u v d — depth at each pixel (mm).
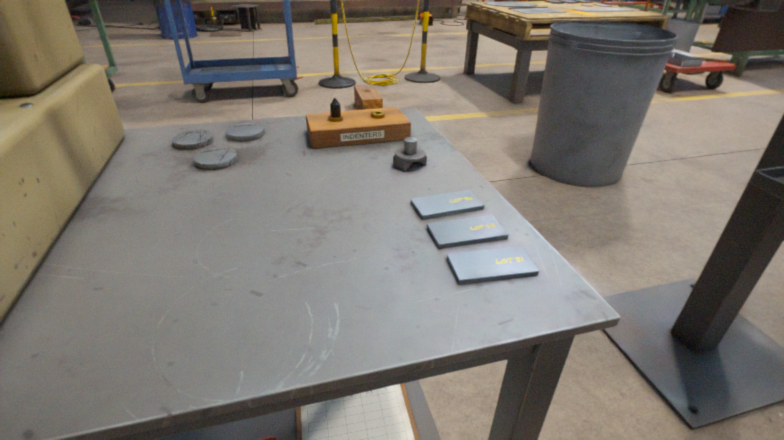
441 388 1147
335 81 3563
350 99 3276
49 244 427
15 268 369
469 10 3701
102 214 494
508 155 2436
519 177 2205
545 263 429
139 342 337
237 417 342
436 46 5057
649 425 1063
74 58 579
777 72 4246
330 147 666
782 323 1361
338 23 6416
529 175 2226
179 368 317
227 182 564
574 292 393
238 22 6290
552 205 1970
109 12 7192
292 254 436
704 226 1838
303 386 306
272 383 307
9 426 276
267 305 374
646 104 1932
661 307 1400
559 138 2069
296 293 387
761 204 1011
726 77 4036
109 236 457
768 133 2798
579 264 1605
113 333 344
